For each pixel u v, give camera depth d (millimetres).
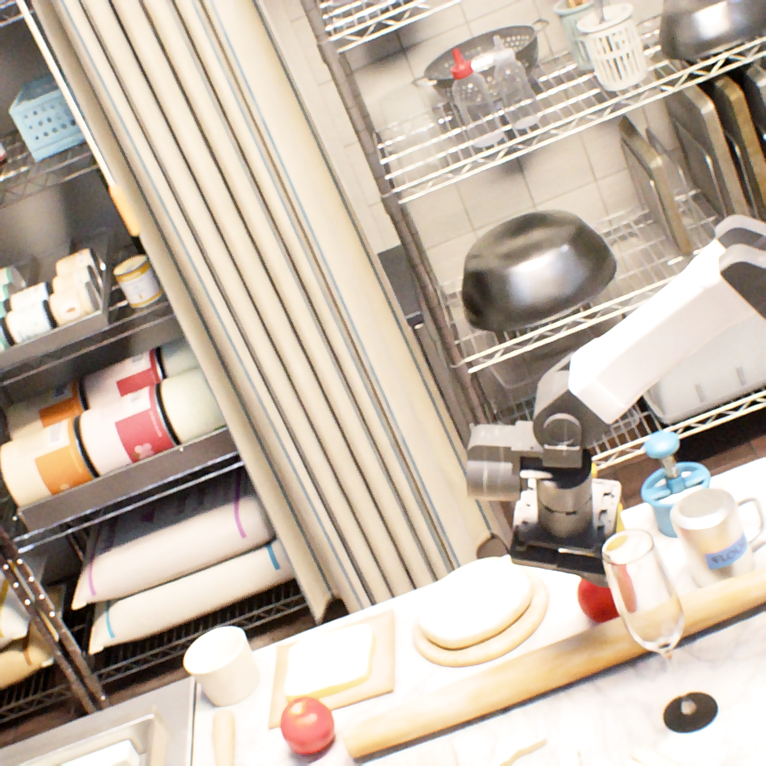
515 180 3473
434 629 1707
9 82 3286
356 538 3022
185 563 3304
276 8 3258
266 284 2777
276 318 2791
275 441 2898
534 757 1519
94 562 3373
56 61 3273
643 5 3314
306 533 3163
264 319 2801
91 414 3158
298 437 2904
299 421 2893
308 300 2830
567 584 1743
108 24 2534
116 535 3420
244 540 3288
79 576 3787
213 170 2675
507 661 1595
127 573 3313
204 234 2704
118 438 3116
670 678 1540
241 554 3336
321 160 2817
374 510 3019
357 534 3027
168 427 3141
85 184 3401
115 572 3317
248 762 1692
